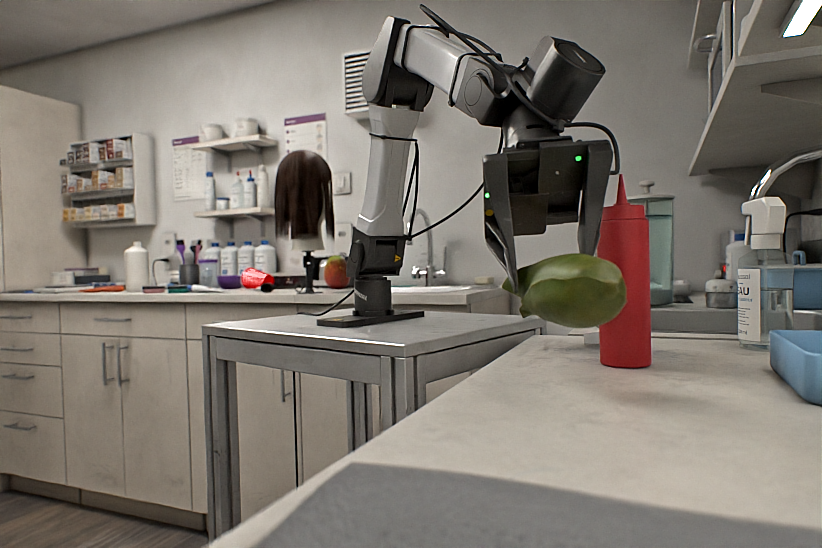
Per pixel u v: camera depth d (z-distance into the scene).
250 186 2.500
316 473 1.898
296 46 2.496
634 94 1.953
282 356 0.815
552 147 0.497
